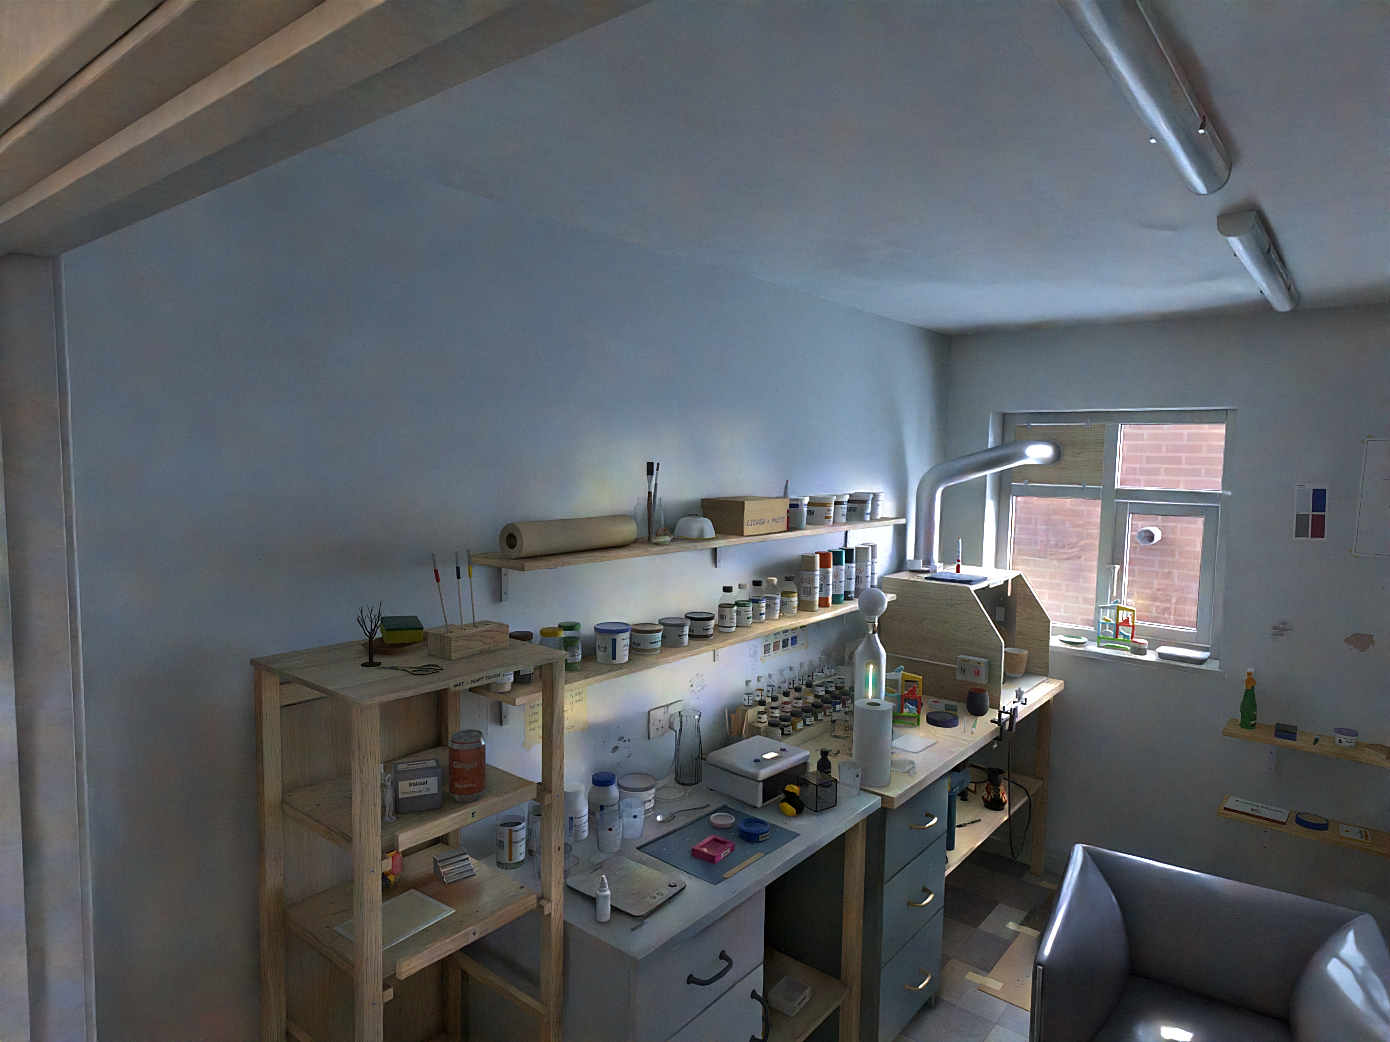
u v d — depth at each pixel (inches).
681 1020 68.11
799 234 84.29
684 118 55.47
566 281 81.80
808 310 116.04
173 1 12.40
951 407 155.07
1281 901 85.53
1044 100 51.80
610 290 86.47
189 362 56.67
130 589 54.91
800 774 96.09
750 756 93.42
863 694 108.08
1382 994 70.83
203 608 58.39
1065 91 50.50
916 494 143.43
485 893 65.07
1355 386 118.39
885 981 97.02
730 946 72.88
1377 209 73.30
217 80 14.13
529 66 48.40
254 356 59.85
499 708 79.01
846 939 95.01
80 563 52.72
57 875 30.77
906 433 142.62
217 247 57.53
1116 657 138.71
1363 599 119.14
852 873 94.03
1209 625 137.30
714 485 102.29
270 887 61.18
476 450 75.00
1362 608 119.27
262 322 60.12
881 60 46.87
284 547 62.40
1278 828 120.04
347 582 66.41
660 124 56.56
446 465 72.70
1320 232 80.82
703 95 51.84
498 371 76.27
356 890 52.67
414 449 70.19
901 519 125.48
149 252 54.46
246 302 59.20
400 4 11.03
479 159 64.15
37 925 30.43
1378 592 118.07
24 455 29.17
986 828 125.32
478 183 69.98
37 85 15.57
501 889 65.69
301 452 62.89
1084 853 94.54
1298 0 40.34
